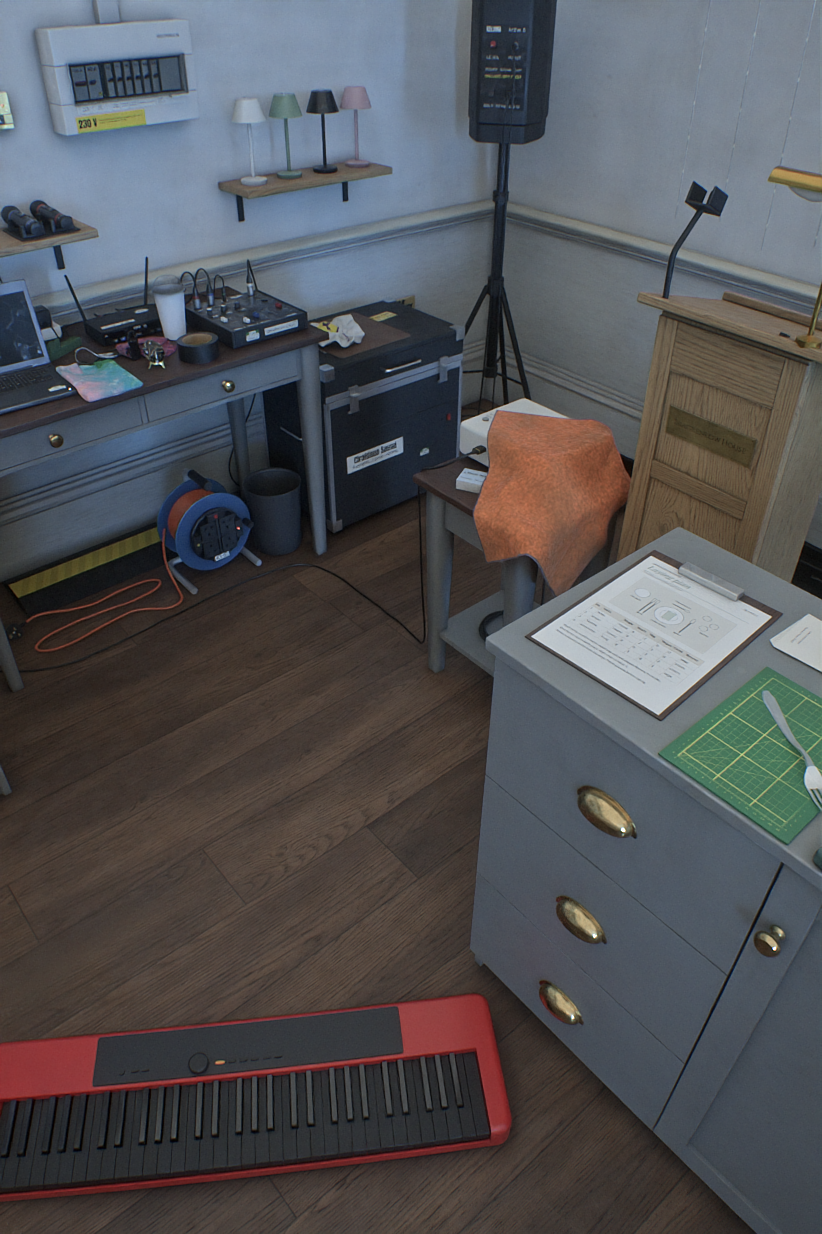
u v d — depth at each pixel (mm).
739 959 1069
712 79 2542
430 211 3219
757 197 2592
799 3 2263
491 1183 1425
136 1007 1669
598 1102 1531
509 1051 1606
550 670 1145
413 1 2753
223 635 2572
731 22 2425
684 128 2678
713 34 2480
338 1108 1488
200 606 2683
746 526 1699
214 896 1871
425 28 2831
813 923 953
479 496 1977
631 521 1932
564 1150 1467
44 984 1702
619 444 3394
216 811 2055
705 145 2649
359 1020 1579
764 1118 1174
